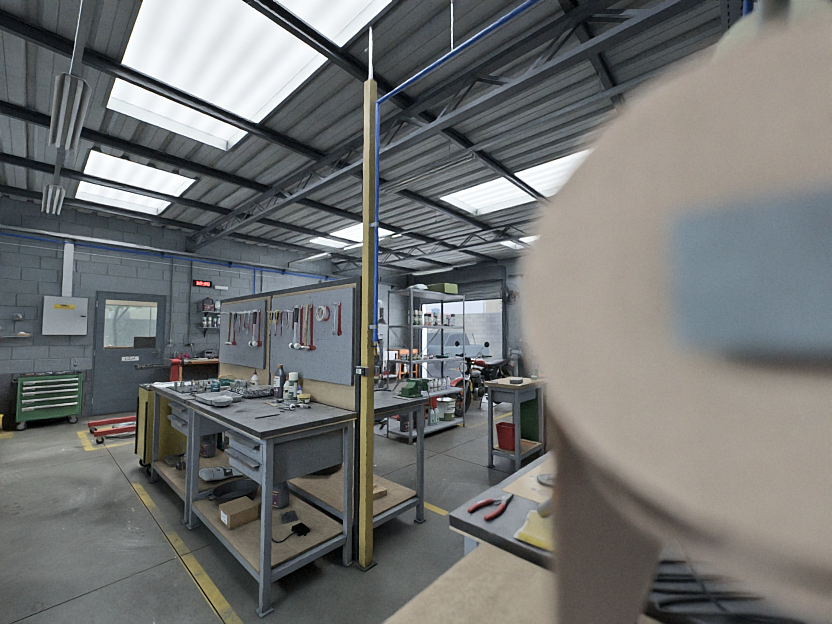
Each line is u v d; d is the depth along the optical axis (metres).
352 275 9.940
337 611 1.757
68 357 5.668
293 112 3.176
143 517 2.645
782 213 0.087
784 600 0.099
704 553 0.116
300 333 2.639
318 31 2.318
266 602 1.742
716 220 0.096
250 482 2.681
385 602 1.818
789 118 0.099
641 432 0.120
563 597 0.150
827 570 0.093
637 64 2.596
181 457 3.099
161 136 3.573
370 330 2.159
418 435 2.630
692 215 0.099
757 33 0.104
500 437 3.696
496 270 9.035
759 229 0.090
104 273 6.023
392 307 11.061
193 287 7.009
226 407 2.303
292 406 2.213
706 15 2.196
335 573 2.036
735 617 0.601
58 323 5.494
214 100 3.188
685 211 0.100
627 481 0.140
